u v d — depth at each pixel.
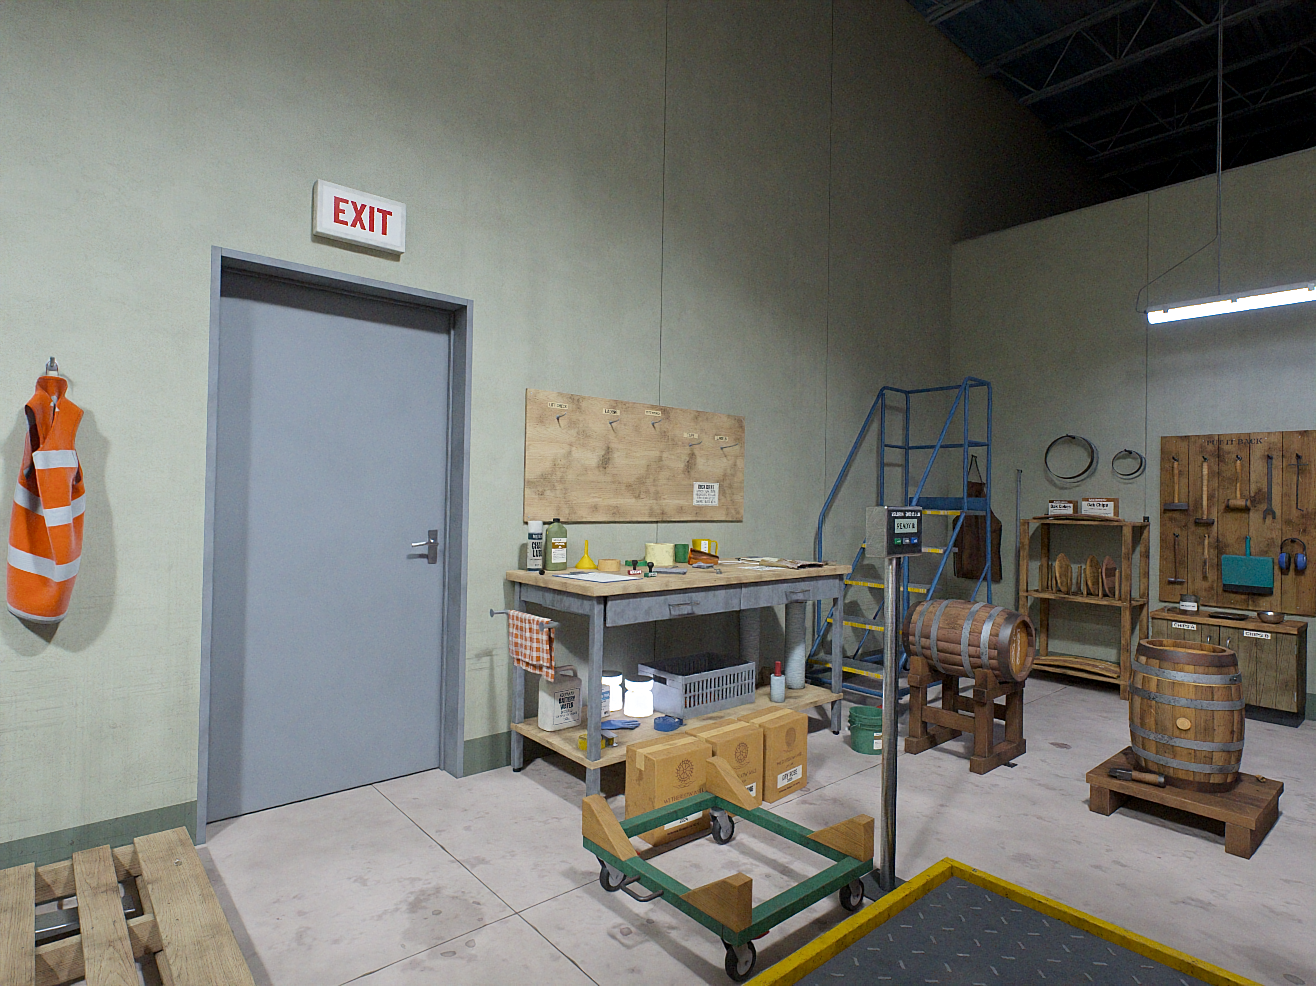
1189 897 2.296
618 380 3.713
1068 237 5.324
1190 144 7.635
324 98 2.772
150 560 2.417
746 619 3.956
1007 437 5.626
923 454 5.717
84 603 2.304
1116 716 4.265
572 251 3.524
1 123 2.171
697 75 4.074
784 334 4.585
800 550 4.700
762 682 4.016
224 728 2.698
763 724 2.982
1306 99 6.758
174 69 2.456
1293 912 2.222
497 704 3.266
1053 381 5.380
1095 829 2.767
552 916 2.126
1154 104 6.859
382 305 3.077
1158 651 2.866
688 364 4.037
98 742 2.328
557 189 3.466
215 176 2.536
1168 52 6.090
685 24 4.012
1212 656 2.766
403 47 2.972
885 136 5.341
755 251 4.401
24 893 1.974
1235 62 6.151
